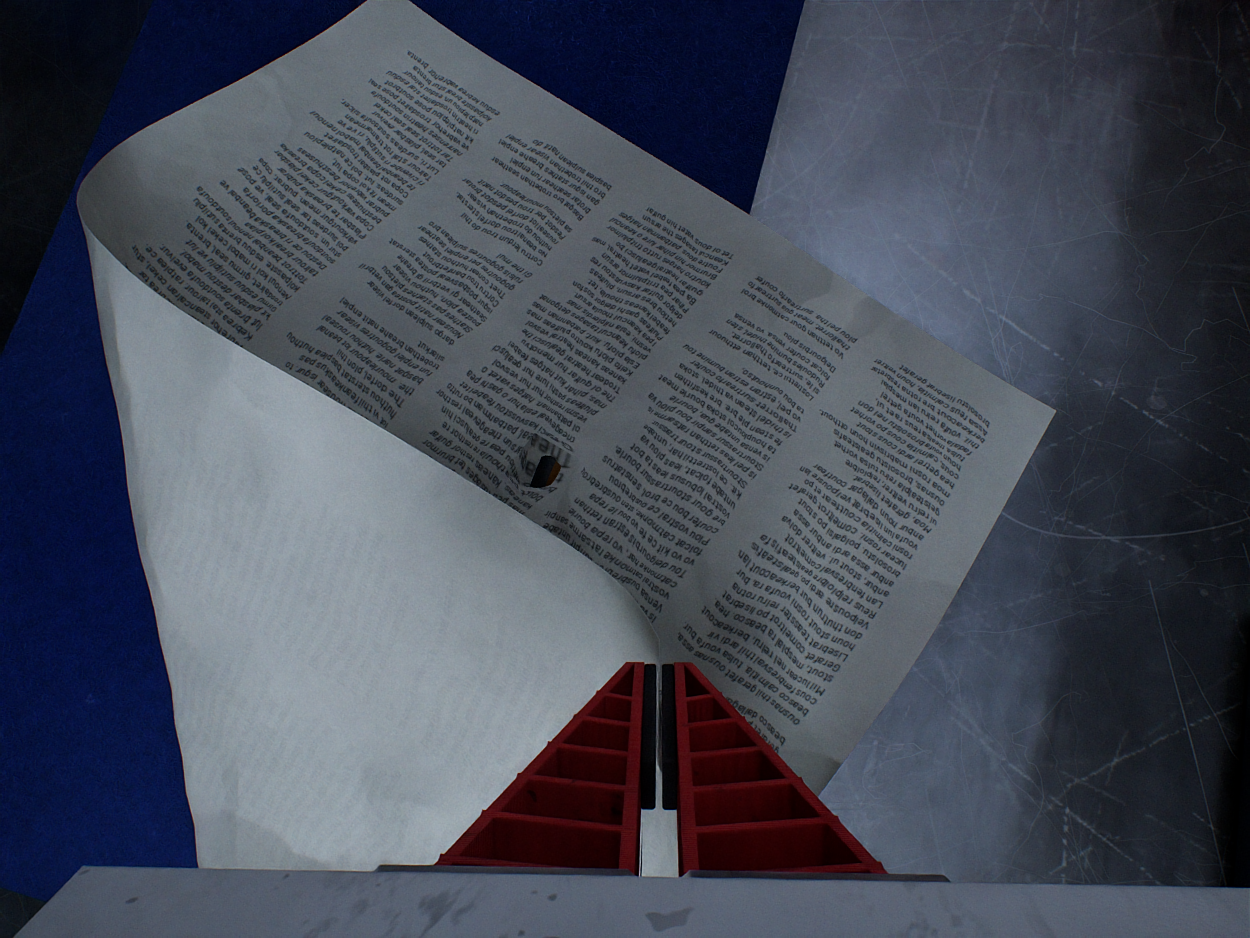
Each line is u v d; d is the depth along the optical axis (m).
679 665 0.154
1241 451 0.280
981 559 0.276
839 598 0.246
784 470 0.257
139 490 0.218
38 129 0.325
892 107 0.311
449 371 0.265
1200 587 0.271
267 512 0.201
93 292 0.306
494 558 0.182
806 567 0.247
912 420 0.274
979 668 0.269
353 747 0.207
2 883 0.266
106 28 0.333
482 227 0.292
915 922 0.066
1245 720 0.263
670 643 0.250
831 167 0.307
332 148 0.292
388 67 0.309
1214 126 0.304
